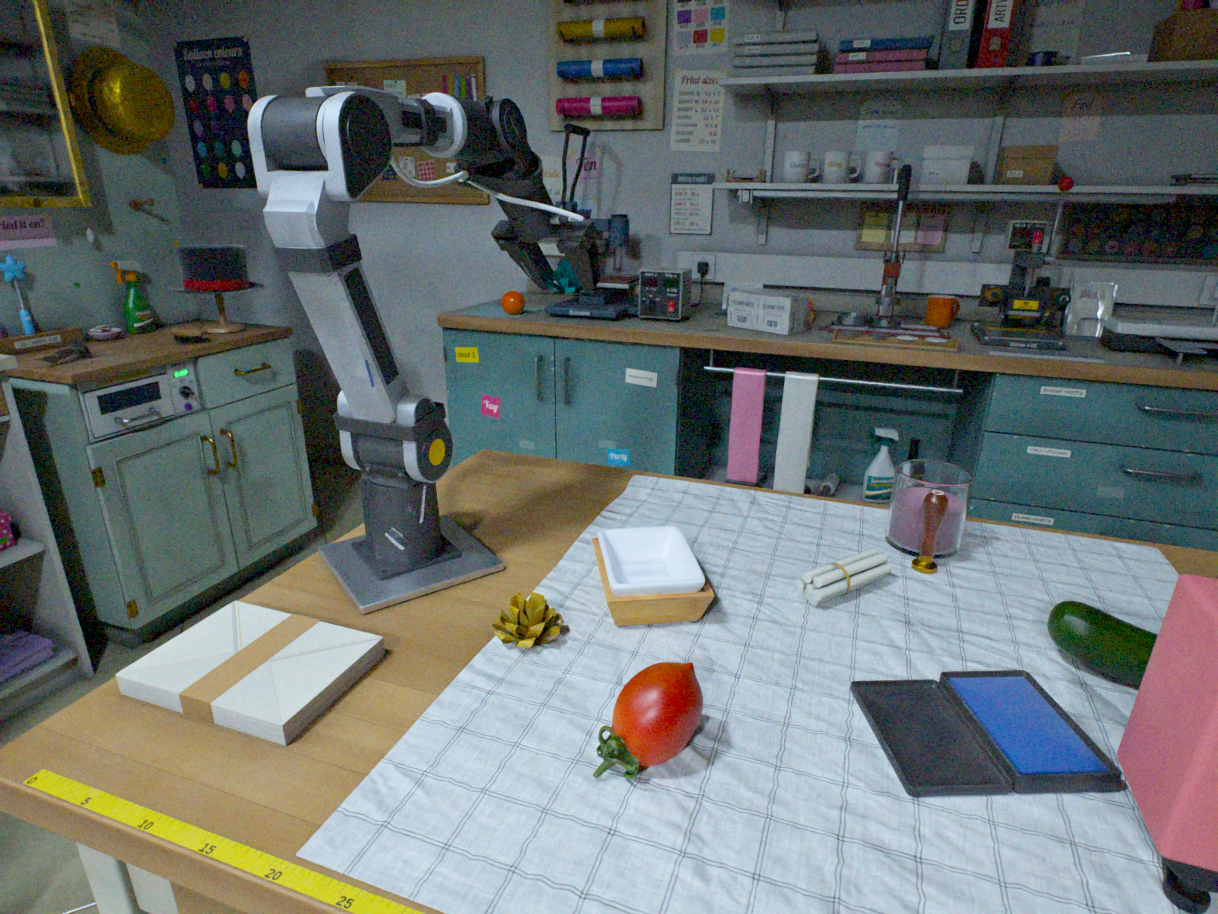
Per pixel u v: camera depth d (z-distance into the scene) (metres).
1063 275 2.230
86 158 2.091
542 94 2.620
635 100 2.433
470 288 2.976
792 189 2.248
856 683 0.563
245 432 2.283
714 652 0.612
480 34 2.625
